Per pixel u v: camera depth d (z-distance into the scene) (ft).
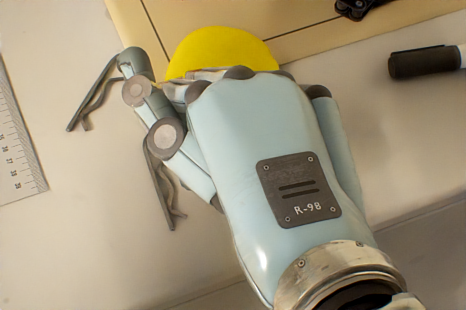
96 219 2.201
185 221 2.207
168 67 2.364
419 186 2.274
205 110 1.737
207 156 1.719
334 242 1.600
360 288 1.527
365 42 2.466
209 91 1.750
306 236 1.622
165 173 2.264
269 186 1.664
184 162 1.749
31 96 2.350
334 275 1.528
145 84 1.835
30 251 2.157
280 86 1.778
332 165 1.743
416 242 2.447
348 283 1.523
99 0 2.496
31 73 2.381
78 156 2.276
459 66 2.404
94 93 2.361
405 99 2.389
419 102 2.386
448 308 3.061
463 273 2.819
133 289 2.124
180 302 2.166
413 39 2.477
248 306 2.352
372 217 2.233
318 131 1.762
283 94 1.768
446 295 2.934
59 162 2.267
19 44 2.421
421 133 2.344
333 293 1.537
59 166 2.262
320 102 1.807
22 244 2.164
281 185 1.667
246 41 2.387
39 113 2.328
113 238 2.180
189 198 2.235
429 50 2.393
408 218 2.290
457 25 2.504
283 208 1.642
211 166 1.711
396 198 2.257
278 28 2.470
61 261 2.148
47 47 2.420
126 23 2.459
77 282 2.126
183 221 2.207
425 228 2.389
